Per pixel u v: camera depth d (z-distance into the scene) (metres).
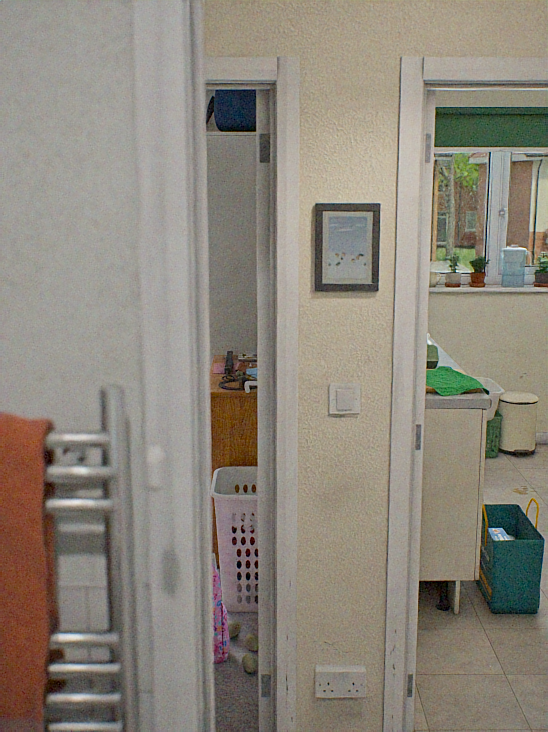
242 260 4.711
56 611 1.109
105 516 1.059
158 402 1.096
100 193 1.062
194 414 1.116
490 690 3.128
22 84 1.036
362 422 2.467
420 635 3.502
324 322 2.411
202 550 1.199
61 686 1.143
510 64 2.264
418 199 2.337
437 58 2.260
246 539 3.602
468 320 5.856
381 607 2.578
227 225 4.674
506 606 3.660
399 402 2.440
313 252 2.373
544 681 3.184
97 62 1.032
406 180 2.321
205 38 2.263
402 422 2.451
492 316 5.852
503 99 5.578
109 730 1.103
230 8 2.249
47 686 1.128
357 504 2.515
